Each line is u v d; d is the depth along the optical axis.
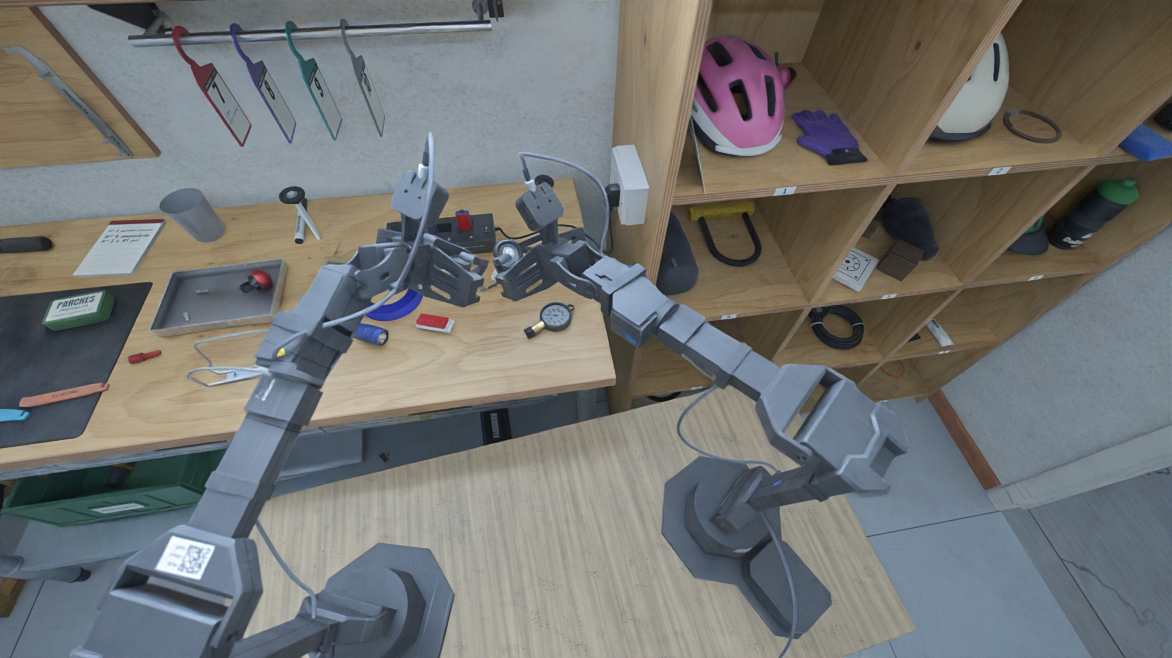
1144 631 1.405
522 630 0.722
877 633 0.735
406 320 0.877
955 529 1.553
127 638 0.341
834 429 0.447
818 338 1.429
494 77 0.922
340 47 0.834
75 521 1.259
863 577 0.779
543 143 1.060
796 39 0.938
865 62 0.803
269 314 0.846
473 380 0.811
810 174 0.769
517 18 0.844
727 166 0.774
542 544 0.792
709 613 0.743
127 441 0.733
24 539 1.255
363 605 0.616
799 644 0.723
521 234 1.013
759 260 1.135
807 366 0.491
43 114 0.825
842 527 0.822
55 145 0.870
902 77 0.730
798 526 0.821
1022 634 1.391
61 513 1.206
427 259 0.547
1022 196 0.953
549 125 1.026
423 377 0.811
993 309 1.457
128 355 0.818
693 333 0.524
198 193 0.939
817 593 0.716
